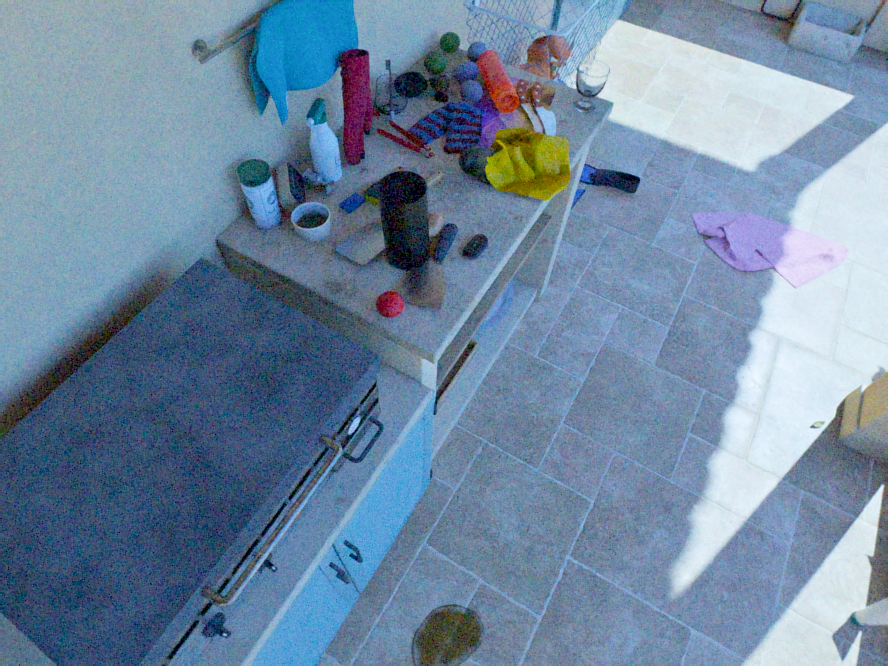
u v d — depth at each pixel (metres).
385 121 1.533
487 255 1.277
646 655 1.611
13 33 0.746
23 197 0.861
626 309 2.324
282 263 1.249
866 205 2.728
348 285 1.218
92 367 0.977
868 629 1.656
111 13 0.851
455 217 1.343
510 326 2.187
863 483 1.919
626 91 3.215
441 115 1.554
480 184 1.411
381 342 1.211
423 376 1.234
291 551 1.037
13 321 0.939
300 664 1.357
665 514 1.847
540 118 1.564
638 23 3.668
